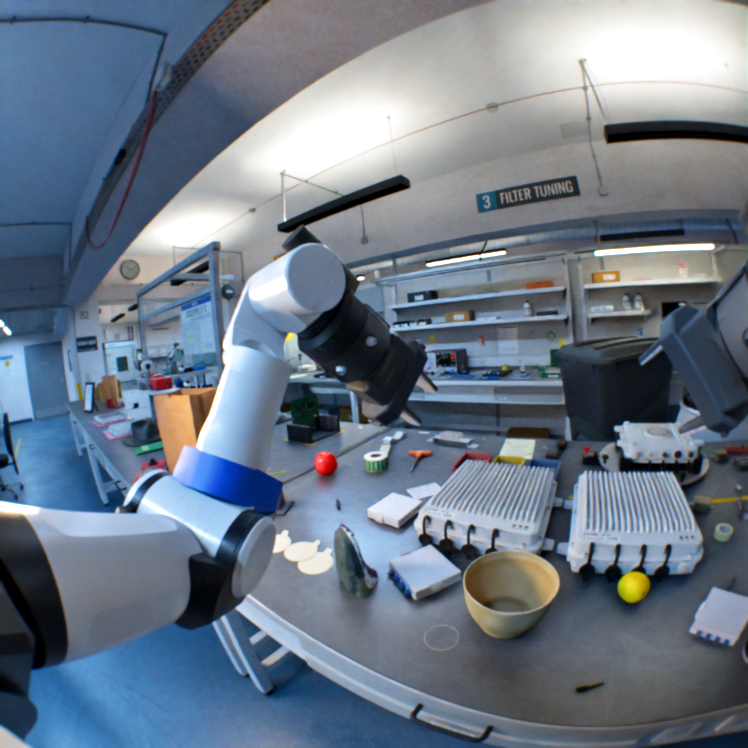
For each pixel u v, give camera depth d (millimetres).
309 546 763
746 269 119
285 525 871
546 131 2385
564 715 222
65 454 3819
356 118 2264
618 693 215
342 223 4357
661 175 2089
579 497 678
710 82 894
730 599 228
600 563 487
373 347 363
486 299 3472
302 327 330
